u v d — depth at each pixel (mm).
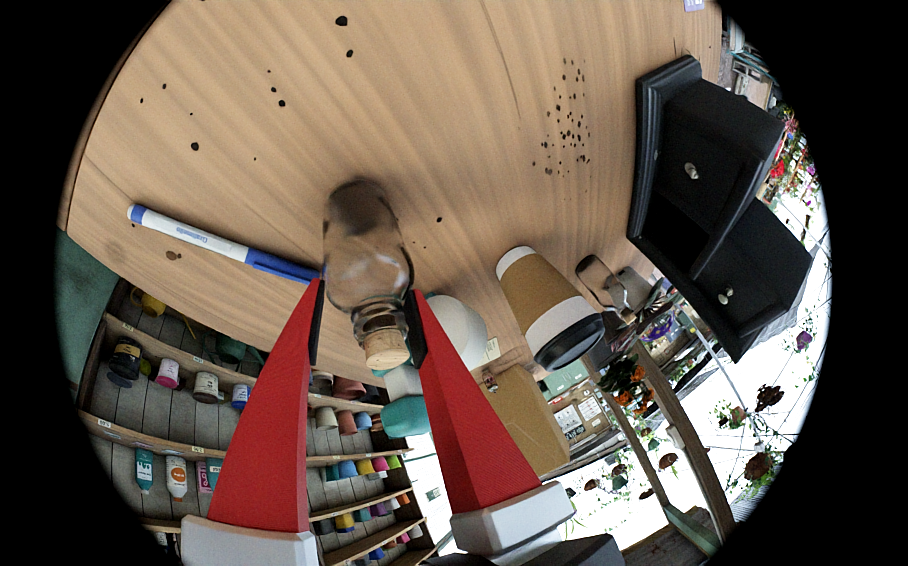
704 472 428
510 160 156
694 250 208
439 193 158
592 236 265
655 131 147
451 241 193
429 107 114
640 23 85
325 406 1491
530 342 187
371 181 135
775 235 99
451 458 56
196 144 76
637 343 833
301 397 52
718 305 179
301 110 92
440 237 186
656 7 72
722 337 170
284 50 68
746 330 137
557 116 138
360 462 1366
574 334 157
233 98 72
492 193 172
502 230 204
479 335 200
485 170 156
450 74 103
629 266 395
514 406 508
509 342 417
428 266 205
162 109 54
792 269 80
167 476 423
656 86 114
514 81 114
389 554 1173
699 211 158
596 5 78
